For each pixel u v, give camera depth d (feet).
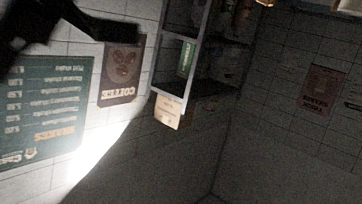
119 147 6.141
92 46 4.730
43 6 1.000
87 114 5.131
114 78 5.343
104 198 6.333
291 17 9.263
